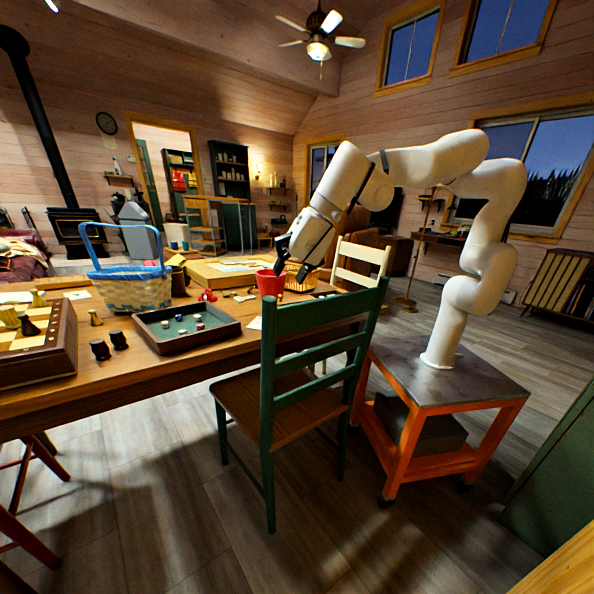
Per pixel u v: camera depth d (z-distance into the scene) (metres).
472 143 0.593
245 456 1.277
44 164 4.011
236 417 0.869
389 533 1.019
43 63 3.503
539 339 2.710
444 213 3.959
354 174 0.540
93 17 3.194
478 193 0.702
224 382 1.022
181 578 0.861
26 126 3.761
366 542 0.987
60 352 0.490
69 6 3.051
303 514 1.060
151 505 1.052
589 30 2.519
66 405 0.552
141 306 0.755
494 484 1.232
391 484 0.997
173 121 4.638
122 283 0.711
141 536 0.957
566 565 0.611
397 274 4.679
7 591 0.647
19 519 0.979
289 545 0.962
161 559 0.901
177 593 0.828
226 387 0.997
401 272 4.724
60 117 3.903
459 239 3.541
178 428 1.400
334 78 4.590
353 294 0.637
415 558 0.952
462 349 1.113
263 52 3.858
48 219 4.287
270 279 0.889
